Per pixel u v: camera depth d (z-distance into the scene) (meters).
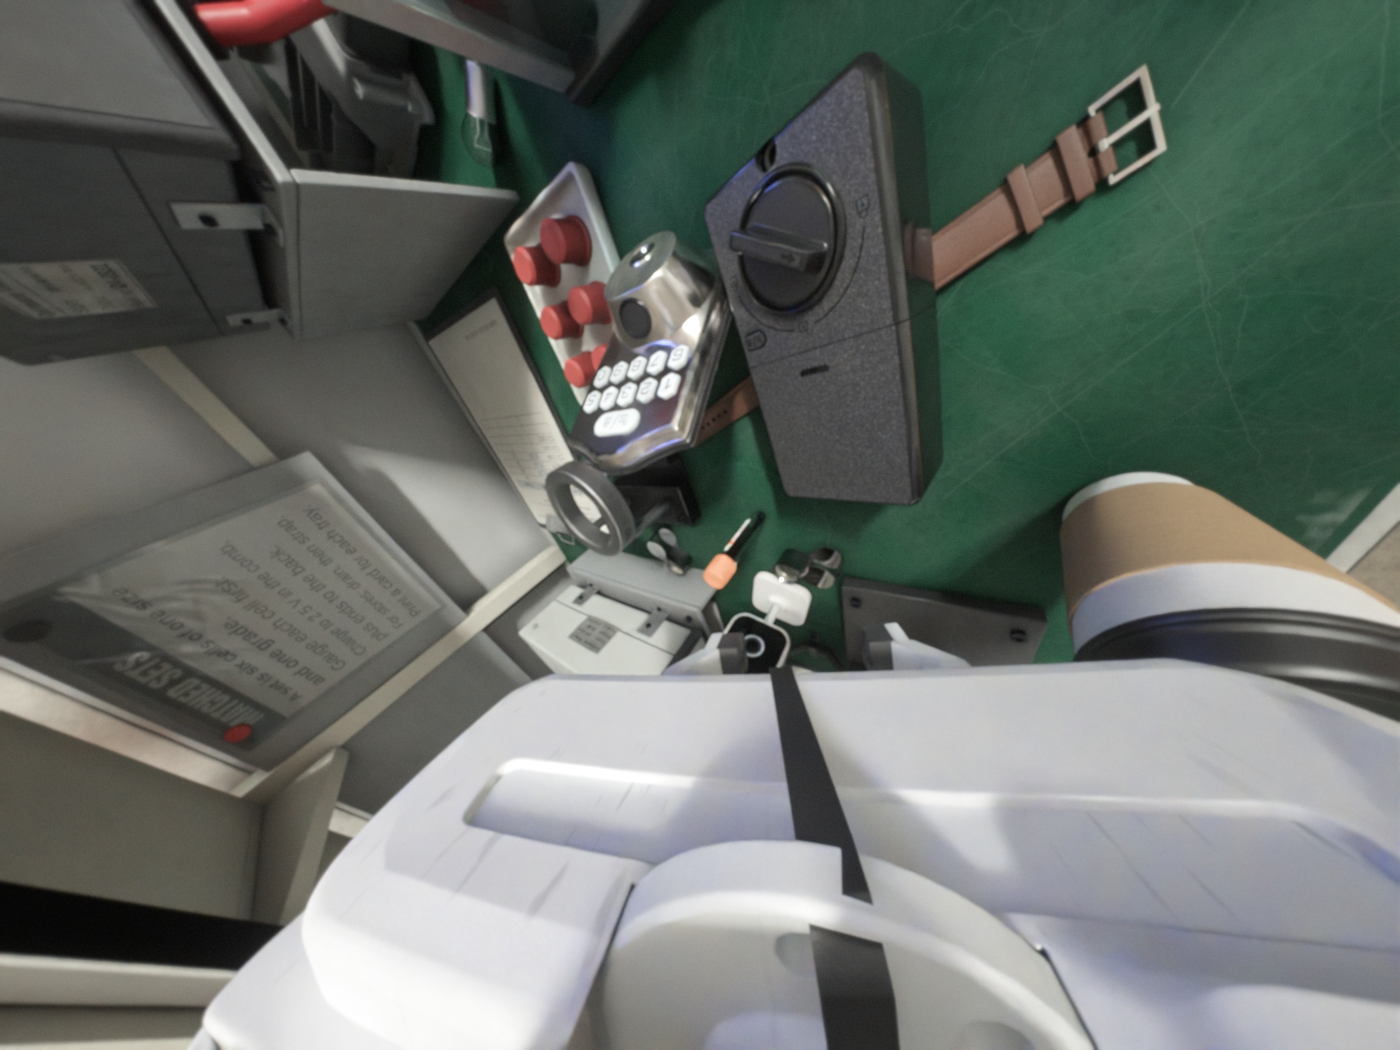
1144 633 0.081
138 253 0.148
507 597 0.519
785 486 0.175
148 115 0.103
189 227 0.144
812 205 0.095
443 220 0.200
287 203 0.142
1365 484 0.099
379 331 0.404
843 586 0.248
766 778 0.060
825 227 0.096
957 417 0.155
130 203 0.124
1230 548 0.083
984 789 0.050
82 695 0.260
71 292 0.153
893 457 0.125
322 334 0.298
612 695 0.095
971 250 0.117
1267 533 0.085
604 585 0.407
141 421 0.275
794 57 0.113
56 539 0.227
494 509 0.541
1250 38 0.071
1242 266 0.090
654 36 0.129
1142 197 0.093
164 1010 0.165
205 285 0.189
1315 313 0.087
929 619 0.221
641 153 0.158
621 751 0.073
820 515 0.235
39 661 0.224
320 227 0.165
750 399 0.205
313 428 0.365
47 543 0.225
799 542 0.262
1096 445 0.132
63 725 0.253
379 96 0.187
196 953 0.174
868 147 0.081
